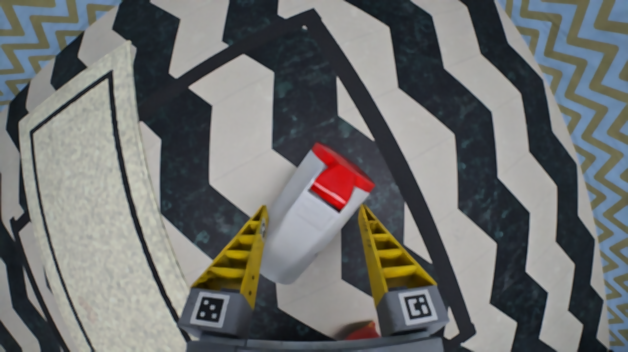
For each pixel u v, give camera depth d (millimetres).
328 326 240
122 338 223
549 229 256
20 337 213
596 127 215
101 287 226
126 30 249
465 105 258
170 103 246
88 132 236
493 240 252
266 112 249
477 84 261
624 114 171
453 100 258
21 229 226
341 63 255
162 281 232
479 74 262
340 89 253
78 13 217
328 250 245
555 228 256
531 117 263
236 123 248
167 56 249
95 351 219
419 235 249
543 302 250
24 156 229
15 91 230
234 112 248
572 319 251
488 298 248
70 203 230
